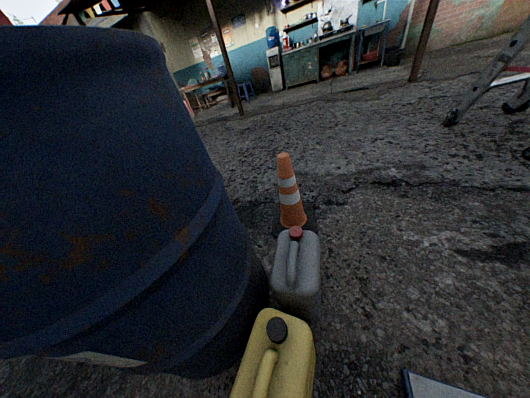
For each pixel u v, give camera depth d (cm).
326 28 363.9
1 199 15.4
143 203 24.1
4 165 15.0
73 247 19.7
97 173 19.6
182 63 536.1
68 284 20.8
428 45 363.0
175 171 28.0
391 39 372.9
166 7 453.6
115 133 20.2
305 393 34.8
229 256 44.4
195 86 456.4
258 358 39.0
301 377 35.5
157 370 41.4
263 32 428.9
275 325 39.7
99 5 333.5
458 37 344.4
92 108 18.2
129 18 496.7
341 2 359.1
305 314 59.3
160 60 28.5
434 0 198.5
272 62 444.9
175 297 32.3
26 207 16.5
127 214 22.8
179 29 478.0
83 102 17.6
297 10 386.1
